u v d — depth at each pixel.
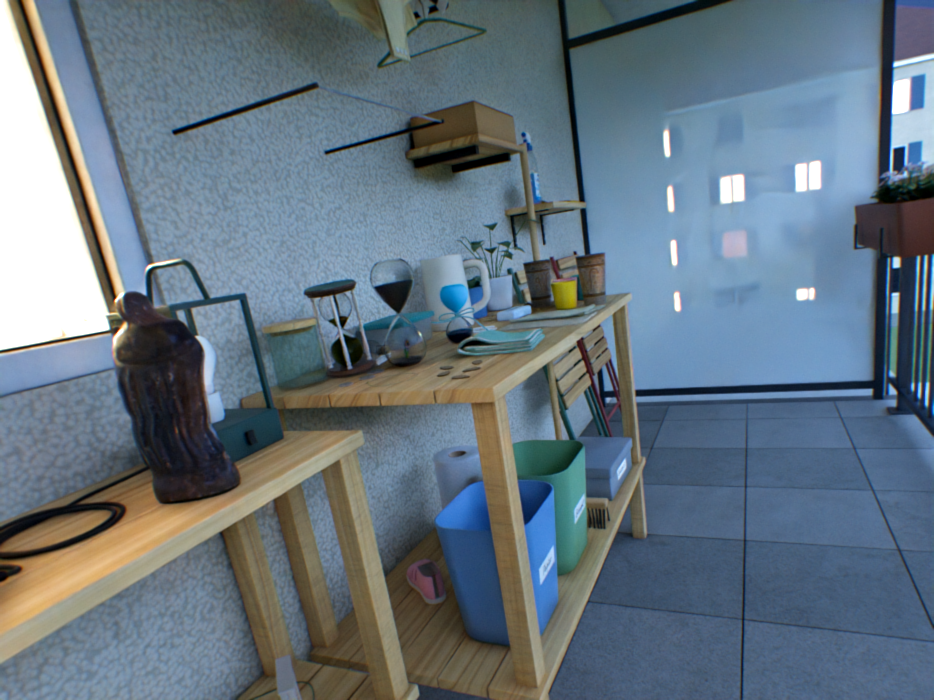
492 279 1.749
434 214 1.679
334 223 1.275
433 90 1.695
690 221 2.923
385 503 1.419
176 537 0.571
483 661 1.048
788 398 3.086
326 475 0.833
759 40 2.593
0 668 0.695
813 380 2.910
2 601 0.489
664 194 2.934
